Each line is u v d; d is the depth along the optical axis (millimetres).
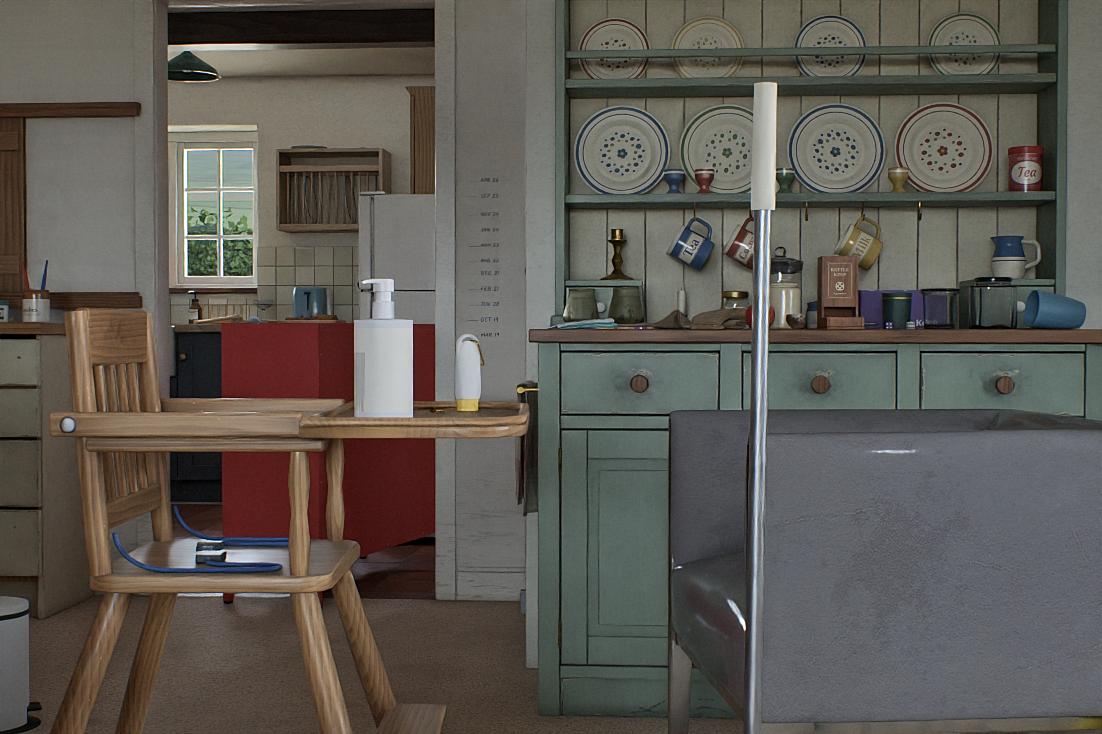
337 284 7805
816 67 3658
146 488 2046
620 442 3290
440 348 4722
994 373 3224
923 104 3659
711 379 3271
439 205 4711
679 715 2822
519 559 4735
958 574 2169
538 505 3308
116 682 3633
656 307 3721
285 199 7695
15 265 4793
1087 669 2193
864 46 3644
